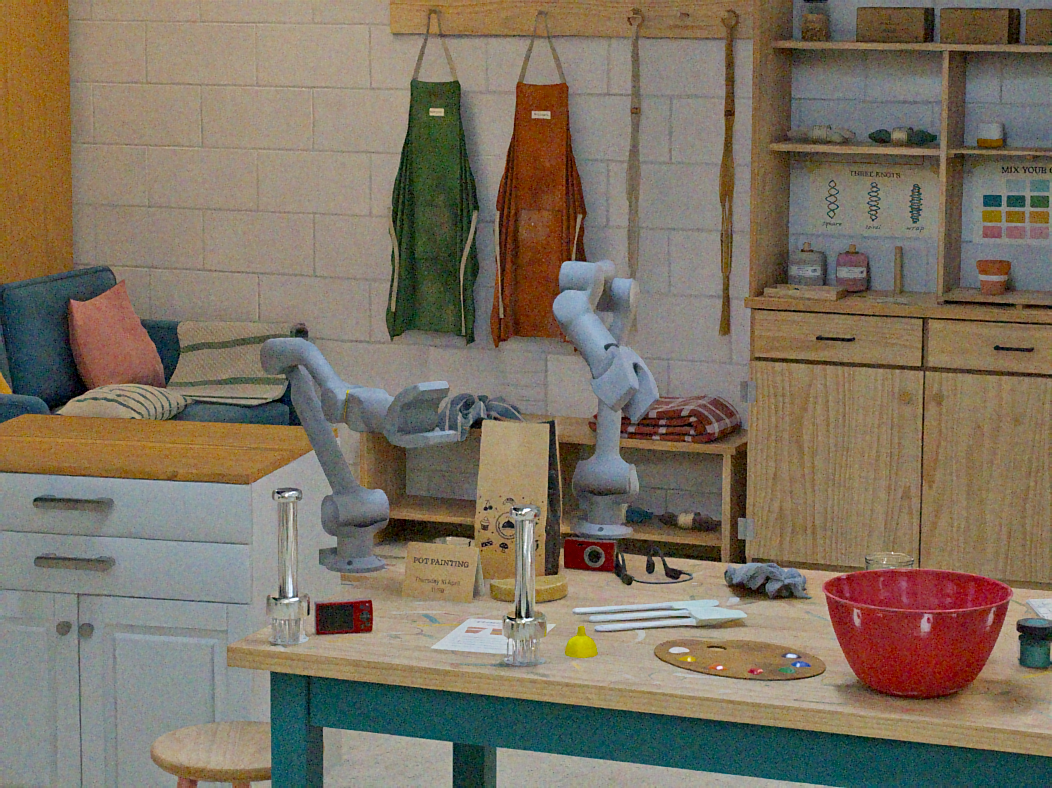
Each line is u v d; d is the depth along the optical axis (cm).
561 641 450.4
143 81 926.6
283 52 906.1
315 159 907.0
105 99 932.9
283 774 451.8
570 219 869.4
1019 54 817.7
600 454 531.2
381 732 445.2
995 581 426.3
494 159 883.8
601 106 868.0
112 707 594.9
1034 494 799.0
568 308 505.6
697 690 420.7
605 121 868.2
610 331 531.6
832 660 439.0
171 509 585.0
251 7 908.2
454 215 886.5
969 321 799.1
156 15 921.5
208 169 922.1
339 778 637.5
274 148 912.0
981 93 823.4
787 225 848.8
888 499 815.3
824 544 824.4
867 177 839.5
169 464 591.1
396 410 480.6
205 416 863.9
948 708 411.3
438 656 440.4
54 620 595.3
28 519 593.0
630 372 493.7
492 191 885.5
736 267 858.8
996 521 804.2
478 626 459.6
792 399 822.1
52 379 872.3
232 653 446.5
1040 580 801.7
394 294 892.4
